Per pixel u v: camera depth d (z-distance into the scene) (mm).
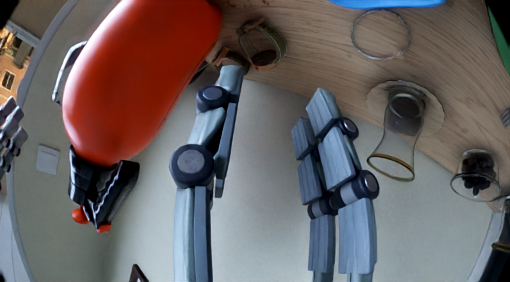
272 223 285
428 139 157
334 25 122
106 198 120
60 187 274
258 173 318
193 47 148
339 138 73
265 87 362
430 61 75
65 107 86
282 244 268
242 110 368
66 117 90
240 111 369
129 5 86
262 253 276
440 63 66
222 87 73
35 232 162
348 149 71
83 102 89
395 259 181
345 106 249
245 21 180
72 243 321
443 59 60
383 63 124
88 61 83
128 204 455
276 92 348
